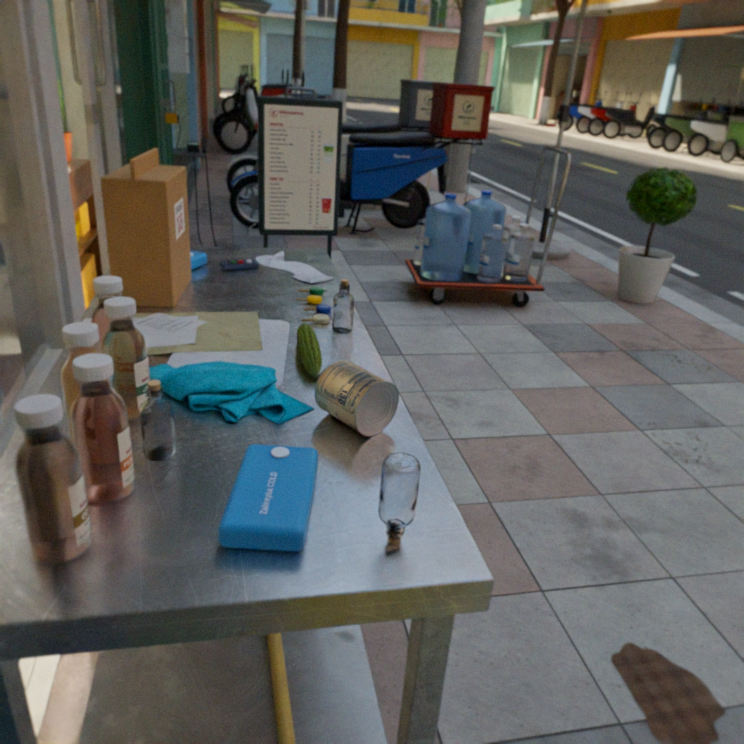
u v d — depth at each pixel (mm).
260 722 1126
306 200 3901
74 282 2009
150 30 2807
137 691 1165
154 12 2825
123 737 1084
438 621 702
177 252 1323
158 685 1179
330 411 908
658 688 1484
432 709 763
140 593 607
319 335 1226
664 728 1391
